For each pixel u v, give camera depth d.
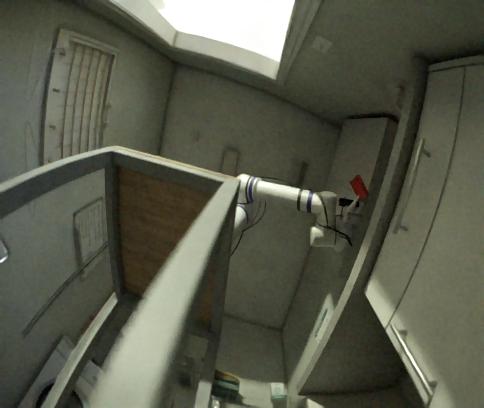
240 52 1.378
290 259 2.620
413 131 0.444
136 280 0.520
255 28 1.929
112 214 0.434
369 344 0.618
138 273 0.514
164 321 0.109
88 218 1.081
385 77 0.661
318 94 1.384
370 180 1.072
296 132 2.243
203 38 1.323
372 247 0.515
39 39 0.279
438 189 0.344
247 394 1.696
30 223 0.471
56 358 0.543
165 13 1.767
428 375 0.243
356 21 0.450
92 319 1.136
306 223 2.513
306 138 2.266
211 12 1.836
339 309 0.580
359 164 1.238
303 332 2.142
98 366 0.774
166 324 0.108
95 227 1.186
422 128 0.419
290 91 1.664
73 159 0.261
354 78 0.832
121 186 0.449
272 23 1.925
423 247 0.362
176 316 0.117
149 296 0.120
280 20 1.921
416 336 0.310
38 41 0.277
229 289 2.678
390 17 0.358
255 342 2.561
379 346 0.630
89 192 1.064
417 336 0.307
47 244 0.633
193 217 0.484
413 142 0.451
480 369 0.139
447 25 0.247
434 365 0.239
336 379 0.656
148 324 0.101
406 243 0.417
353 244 1.157
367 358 0.640
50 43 0.341
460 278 0.245
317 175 2.377
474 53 0.238
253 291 2.707
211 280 0.530
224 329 2.551
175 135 2.149
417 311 0.329
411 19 0.316
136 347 0.085
